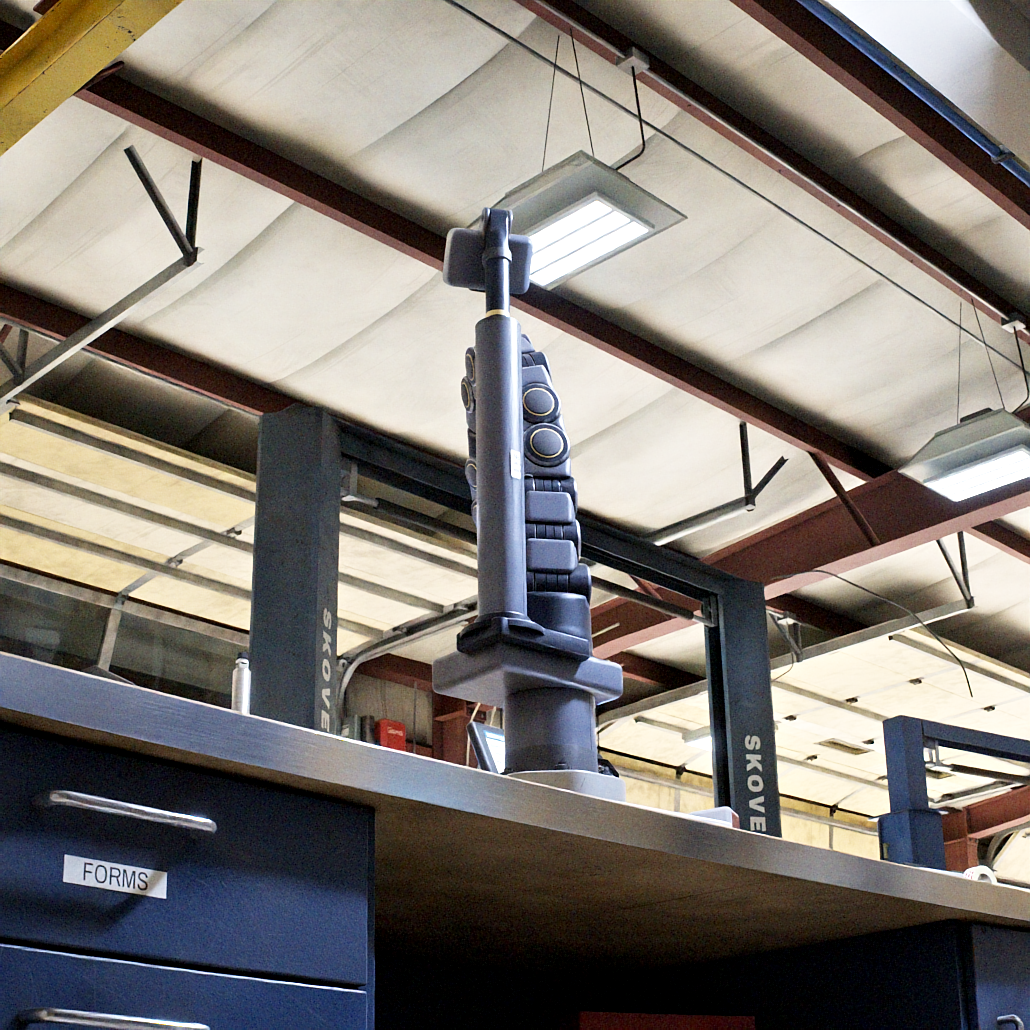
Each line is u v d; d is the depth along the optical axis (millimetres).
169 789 1295
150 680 11073
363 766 1404
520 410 1890
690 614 9209
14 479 9161
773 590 10983
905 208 8271
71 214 7670
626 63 6786
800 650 12399
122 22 3242
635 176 7794
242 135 7451
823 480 10796
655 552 9067
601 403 9661
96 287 8237
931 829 10148
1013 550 11690
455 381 9206
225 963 1283
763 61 7262
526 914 1963
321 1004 1337
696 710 13618
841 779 15459
